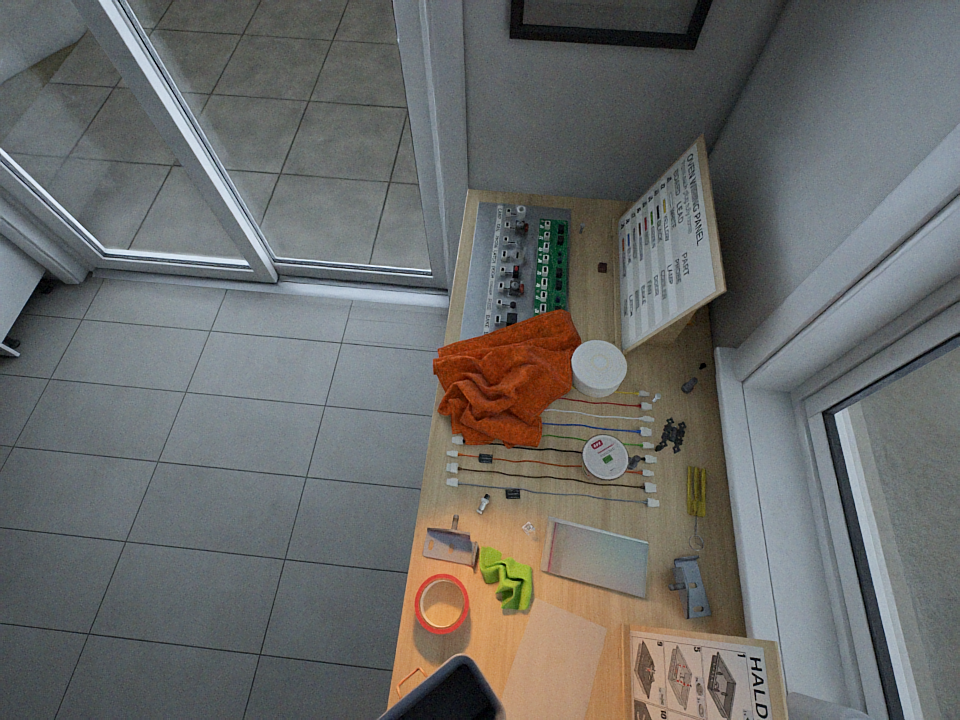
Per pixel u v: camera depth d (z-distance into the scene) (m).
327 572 1.800
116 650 1.688
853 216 0.772
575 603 0.983
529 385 1.137
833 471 0.925
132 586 1.778
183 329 2.256
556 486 1.087
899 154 0.689
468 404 1.130
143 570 1.802
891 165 0.702
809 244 0.880
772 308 0.984
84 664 1.670
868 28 0.777
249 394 2.113
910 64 0.684
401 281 2.320
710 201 1.052
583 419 1.156
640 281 1.222
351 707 1.618
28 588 1.774
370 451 2.002
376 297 2.328
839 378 0.929
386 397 2.108
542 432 1.142
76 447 2.007
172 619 1.731
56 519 1.881
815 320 0.844
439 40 1.168
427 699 0.908
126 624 1.724
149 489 1.932
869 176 0.745
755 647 0.706
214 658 1.679
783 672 0.840
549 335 1.224
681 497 1.076
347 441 2.021
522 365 1.155
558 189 1.555
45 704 1.620
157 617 1.734
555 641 0.954
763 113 1.095
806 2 0.963
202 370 2.163
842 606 0.863
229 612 1.741
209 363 2.179
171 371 2.161
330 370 2.165
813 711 0.743
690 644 0.811
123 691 1.636
